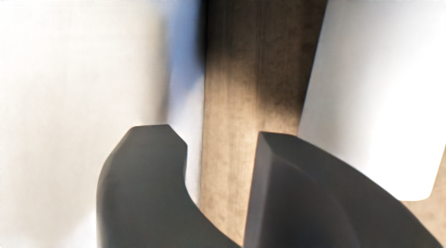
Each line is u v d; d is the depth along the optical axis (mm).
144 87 207
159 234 85
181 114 237
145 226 87
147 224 88
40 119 155
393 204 93
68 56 164
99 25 177
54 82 160
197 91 250
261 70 229
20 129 148
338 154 159
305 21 211
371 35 149
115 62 187
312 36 209
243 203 241
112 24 184
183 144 128
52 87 159
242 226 242
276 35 222
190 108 245
